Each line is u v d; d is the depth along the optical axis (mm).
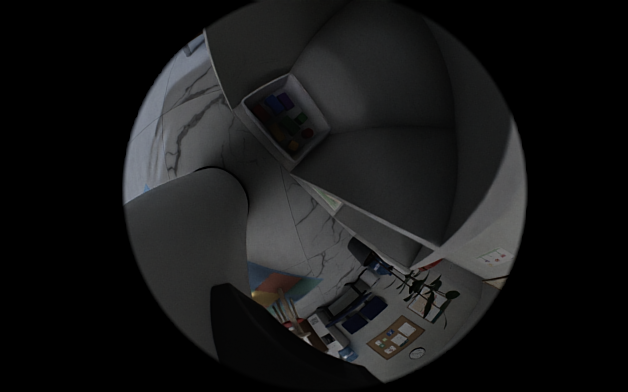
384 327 895
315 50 175
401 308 1030
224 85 131
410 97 166
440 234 80
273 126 368
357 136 351
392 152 208
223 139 337
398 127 254
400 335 601
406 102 185
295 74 303
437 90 101
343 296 1763
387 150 221
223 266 95
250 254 543
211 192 180
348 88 261
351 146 324
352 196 197
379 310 1176
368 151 259
